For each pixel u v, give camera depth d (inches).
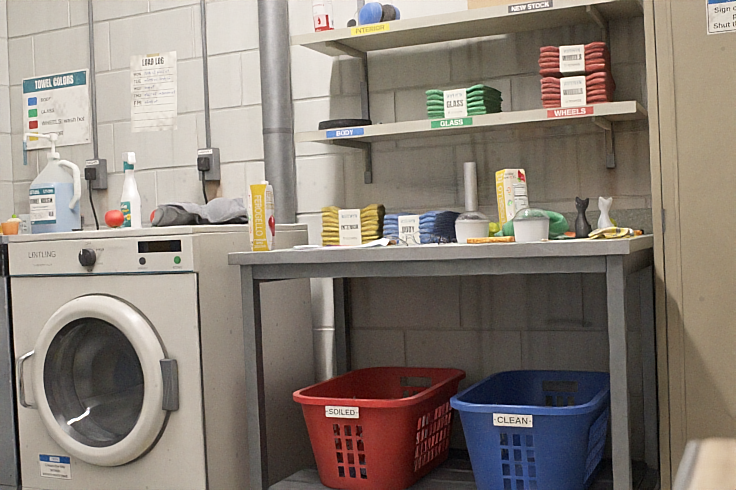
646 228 104.86
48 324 101.52
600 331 108.44
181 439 96.47
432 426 102.99
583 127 108.48
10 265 105.89
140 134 136.13
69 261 102.01
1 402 107.50
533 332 111.87
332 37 108.92
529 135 111.28
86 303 99.10
